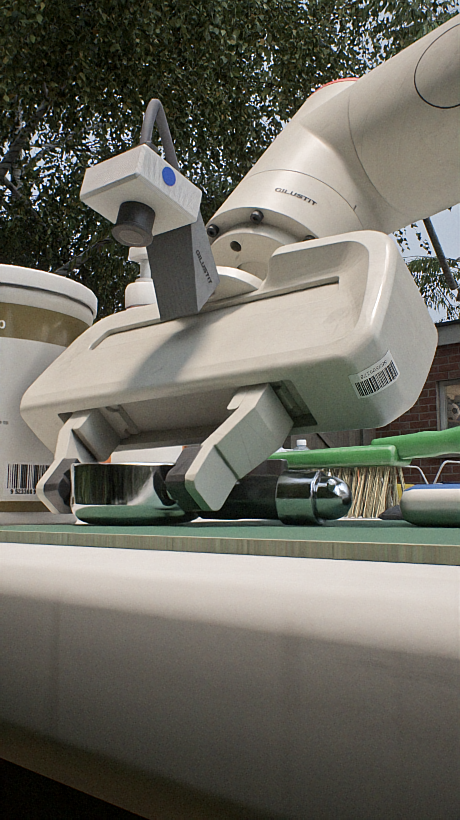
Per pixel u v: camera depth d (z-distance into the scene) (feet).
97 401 1.168
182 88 21.382
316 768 0.329
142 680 0.408
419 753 0.297
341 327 0.939
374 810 0.308
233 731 0.362
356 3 26.803
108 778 0.426
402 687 0.304
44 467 1.399
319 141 1.345
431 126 1.207
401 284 0.979
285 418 1.004
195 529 0.841
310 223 1.219
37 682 0.473
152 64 18.418
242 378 0.995
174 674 0.392
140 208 1.076
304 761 0.333
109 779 0.426
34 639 0.479
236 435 0.958
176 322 1.235
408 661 0.303
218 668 0.372
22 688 0.484
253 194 1.258
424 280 49.000
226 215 1.262
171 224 1.118
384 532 0.728
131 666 0.415
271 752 0.346
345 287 1.014
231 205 1.263
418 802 0.296
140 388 1.109
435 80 1.186
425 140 1.223
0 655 0.504
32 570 0.498
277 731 0.345
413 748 0.299
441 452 2.155
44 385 1.292
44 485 1.099
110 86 18.800
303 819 0.331
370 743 0.312
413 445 2.189
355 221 1.288
